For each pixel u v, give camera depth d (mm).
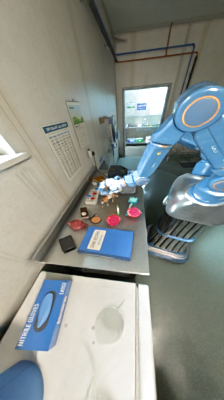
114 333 465
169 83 2623
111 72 2276
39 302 510
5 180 483
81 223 804
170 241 1131
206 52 2239
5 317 517
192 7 1699
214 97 227
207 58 2294
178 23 2019
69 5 838
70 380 389
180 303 1070
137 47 2279
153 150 367
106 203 1033
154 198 2288
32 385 357
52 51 701
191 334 923
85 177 1313
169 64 2405
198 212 637
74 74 959
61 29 769
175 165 3438
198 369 801
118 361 413
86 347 441
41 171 672
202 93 225
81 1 999
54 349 442
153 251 1310
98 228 801
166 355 853
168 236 1030
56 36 727
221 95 223
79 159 1127
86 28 1121
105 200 924
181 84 2615
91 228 805
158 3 1589
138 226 816
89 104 1302
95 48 1379
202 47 2199
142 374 392
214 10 1787
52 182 771
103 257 661
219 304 1049
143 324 482
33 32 570
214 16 1915
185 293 1124
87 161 1343
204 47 2197
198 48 2213
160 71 2495
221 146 315
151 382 380
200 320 980
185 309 1037
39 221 680
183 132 304
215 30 2046
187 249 1266
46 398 367
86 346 443
